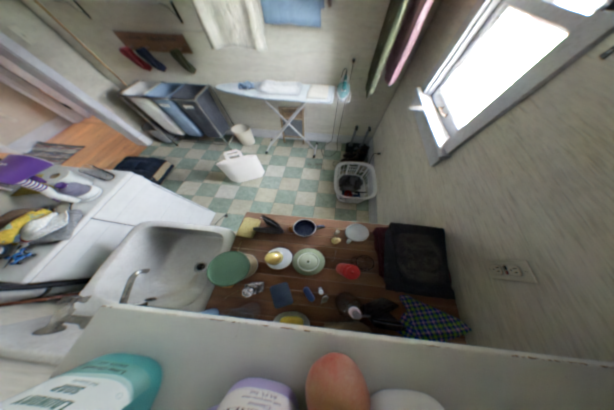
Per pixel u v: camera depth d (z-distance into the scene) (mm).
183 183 1936
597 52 369
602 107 350
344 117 1960
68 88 1517
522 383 237
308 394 194
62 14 1296
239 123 2219
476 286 552
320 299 599
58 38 1433
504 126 543
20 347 395
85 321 471
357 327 518
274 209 1768
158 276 882
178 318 272
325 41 1295
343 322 564
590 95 369
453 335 529
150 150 2223
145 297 683
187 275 902
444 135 836
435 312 567
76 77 1564
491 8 686
